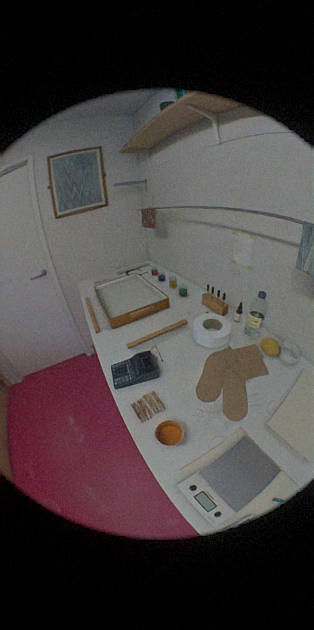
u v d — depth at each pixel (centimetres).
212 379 52.1
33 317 131.1
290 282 50.9
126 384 51.9
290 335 57.3
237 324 73.3
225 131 38.2
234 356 55.7
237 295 79.8
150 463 32.1
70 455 87.3
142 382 53.9
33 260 109.7
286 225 43.1
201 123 43.0
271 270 57.1
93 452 92.3
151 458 33.3
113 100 44.2
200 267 98.1
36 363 152.4
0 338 117.4
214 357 59.6
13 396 125.4
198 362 59.0
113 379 54.1
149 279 120.1
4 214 76.2
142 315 82.4
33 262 110.4
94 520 43.4
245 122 28.4
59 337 155.3
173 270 127.6
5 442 77.2
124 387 52.9
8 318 116.2
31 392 133.4
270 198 43.1
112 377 54.9
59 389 139.9
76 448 93.3
